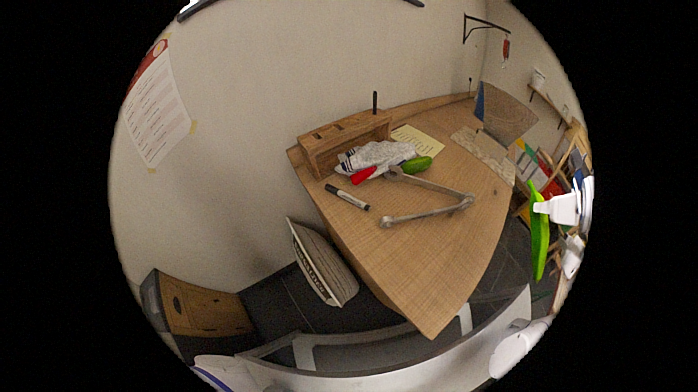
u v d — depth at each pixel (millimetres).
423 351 417
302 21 194
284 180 501
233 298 697
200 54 104
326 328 738
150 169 127
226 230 440
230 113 255
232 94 230
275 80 277
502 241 953
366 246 308
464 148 508
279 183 494
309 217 740
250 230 529
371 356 450
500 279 723
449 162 456
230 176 352
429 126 611
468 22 352
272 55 227
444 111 744
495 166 414
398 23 298
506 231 1004
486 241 271
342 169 415
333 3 180
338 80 377
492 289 696
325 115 438
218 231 414
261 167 410
